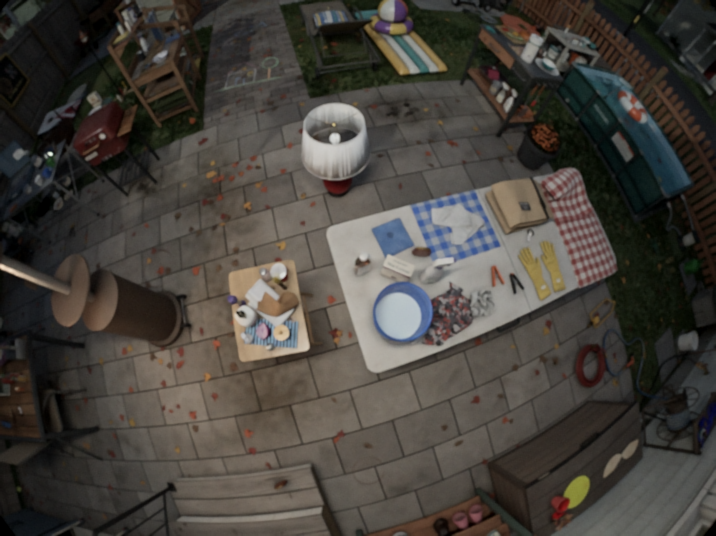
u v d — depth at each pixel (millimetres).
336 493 1684
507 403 1916
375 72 2930
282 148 2541
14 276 2021
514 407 1897
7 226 1758
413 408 1903
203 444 1744
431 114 2736
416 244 1482
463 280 1431
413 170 2497
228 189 2394
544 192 1621
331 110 1807
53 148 1571
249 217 2315
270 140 2571
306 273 2185
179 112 2604
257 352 1363
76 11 2962
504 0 3609
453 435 1839
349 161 1768
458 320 1335
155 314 1692
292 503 1501
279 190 2398
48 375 1730
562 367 1989
